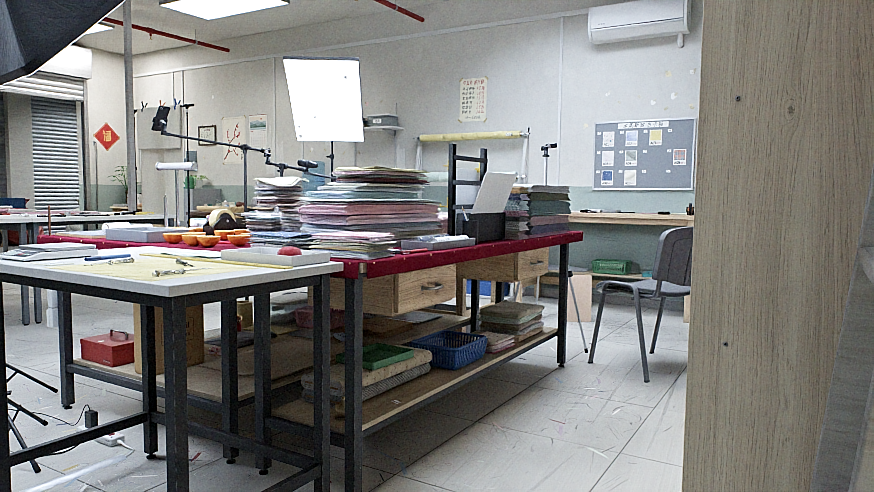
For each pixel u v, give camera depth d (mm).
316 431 1825
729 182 891
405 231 2390
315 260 1750
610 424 2663
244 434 2503
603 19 5345
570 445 2430
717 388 916
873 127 801
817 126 832
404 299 2147
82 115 8544
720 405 916
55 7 2172
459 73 6307
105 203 8893
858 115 808
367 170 2339
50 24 2148
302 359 2664
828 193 831
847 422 771
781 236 862
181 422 1399
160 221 5509
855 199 816
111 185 8955
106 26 7325
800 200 848
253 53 7765
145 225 2772
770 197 866
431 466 2228
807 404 858
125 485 2058
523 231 2826
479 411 2802
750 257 883
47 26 2142
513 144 6054
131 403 2857
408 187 2482
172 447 1395
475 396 3010
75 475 2111
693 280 924
